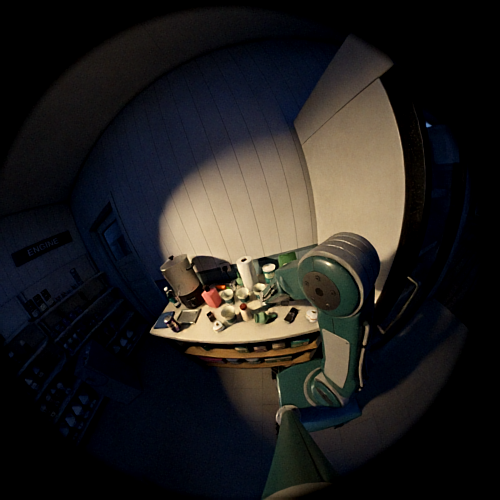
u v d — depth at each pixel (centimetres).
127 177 68.0
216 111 45.4
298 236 77.5
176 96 38.0
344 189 33.1
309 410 15.8
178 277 68.3
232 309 60.7
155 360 111.5
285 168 59.3
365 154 16.9
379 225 21.7
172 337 58.2
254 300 70.2
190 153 60.1
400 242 15.4
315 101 19.6
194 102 41.6
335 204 42.4
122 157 59.5
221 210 76.0
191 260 96.3
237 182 67.0
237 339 49.2
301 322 45.7
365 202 25.0
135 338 134.2
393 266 18.7
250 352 68.7
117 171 65.1
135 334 137.9
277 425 32.7
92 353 50.7
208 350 76.6
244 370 88.8
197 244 89.1
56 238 64.2
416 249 10.3
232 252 88.8
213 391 72.6
